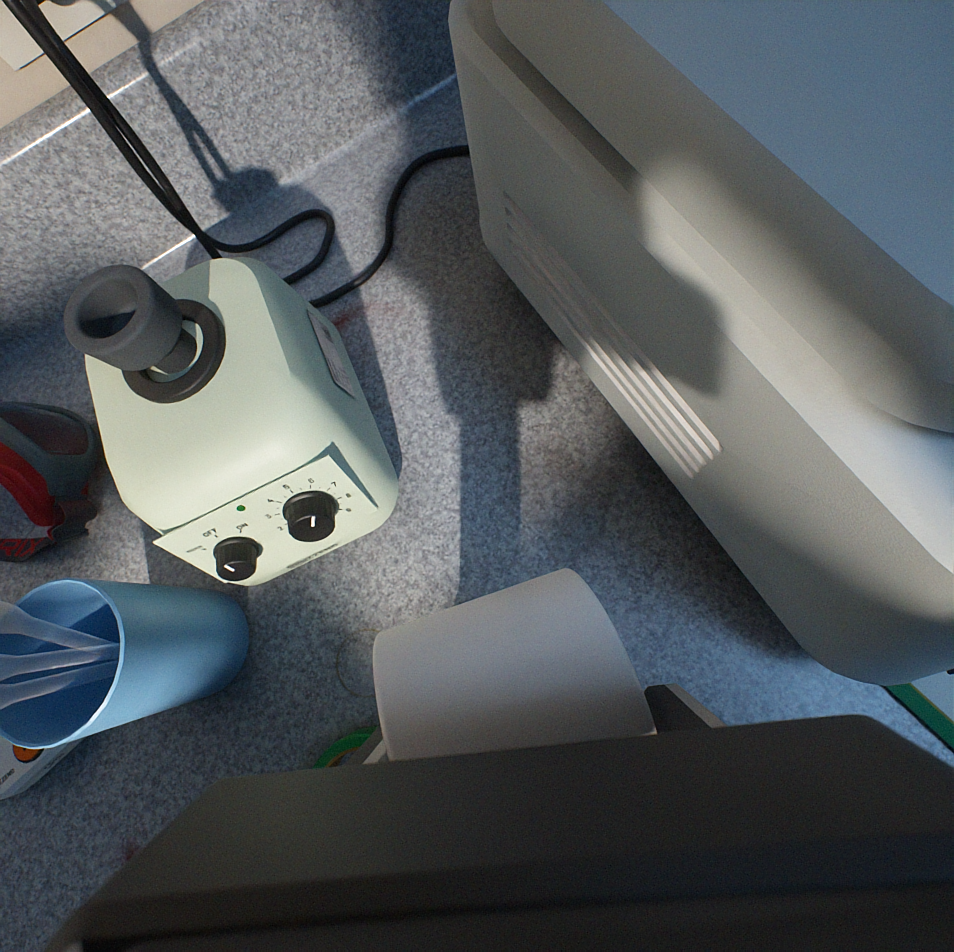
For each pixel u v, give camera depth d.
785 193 0.114
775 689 0.244
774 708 0.242
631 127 0.141
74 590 0.233
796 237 0.115
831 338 0.121
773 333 0.135
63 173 0.304
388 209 0.347
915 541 0.122
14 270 0.335
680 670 0.253
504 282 0.324
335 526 0.245
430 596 0.283
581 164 0.161
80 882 0.278
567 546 0.277
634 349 0.201
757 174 0.117
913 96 0.107
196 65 0.293
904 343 0.106
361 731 0.261
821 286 0.115
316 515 0.233
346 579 0.294
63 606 0.238
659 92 0.128
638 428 0.244
